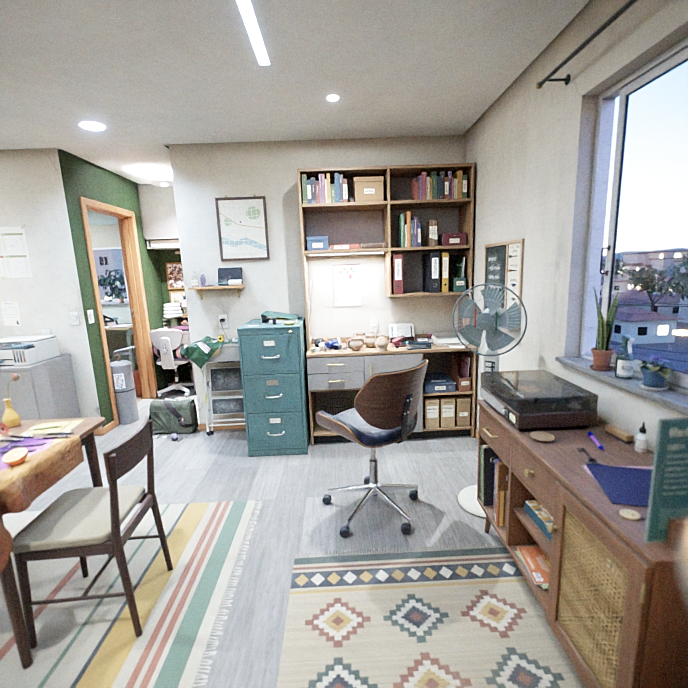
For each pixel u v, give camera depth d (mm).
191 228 3362
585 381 1825
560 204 1965
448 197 3130
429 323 3570
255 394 3030
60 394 3377
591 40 1529
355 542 2102
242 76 2150
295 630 1594
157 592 1814
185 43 1825
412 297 3522
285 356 2981
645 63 1497
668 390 1432
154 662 1485
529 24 1781
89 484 2803
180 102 2442
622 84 1619
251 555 2034
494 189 2748
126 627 1638
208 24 1693
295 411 3072
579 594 1310
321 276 3466
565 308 1959
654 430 1435
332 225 3381
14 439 1706
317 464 2966
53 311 3459
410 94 2453
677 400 1328
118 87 2220
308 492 2594
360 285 3481
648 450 1434
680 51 1358
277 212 3357
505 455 1742
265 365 2990
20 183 3259
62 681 1427
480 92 2463
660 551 938
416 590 1768
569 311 1946
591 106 1774
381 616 1643
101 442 3517
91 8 1565
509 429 1665
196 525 2290
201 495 2608
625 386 1530
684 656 973
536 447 1491
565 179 1914
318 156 3283
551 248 2062
